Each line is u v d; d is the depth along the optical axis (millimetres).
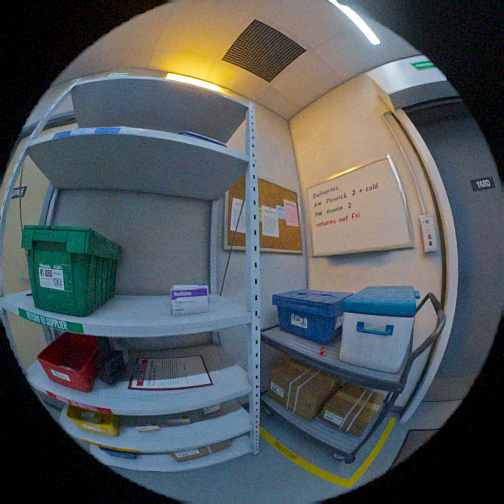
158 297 600
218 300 626
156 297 596
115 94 255
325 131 1059
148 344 572
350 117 818
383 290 514
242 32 345
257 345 441
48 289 141
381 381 245
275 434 515
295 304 742
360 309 421
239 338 858
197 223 795
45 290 133
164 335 303
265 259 1026
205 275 793
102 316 259
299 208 1260
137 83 262
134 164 411
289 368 804
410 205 573
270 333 814
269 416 702
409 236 586
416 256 550
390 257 700
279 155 1246
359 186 863
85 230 220
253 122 537
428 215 448
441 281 387
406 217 595
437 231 425
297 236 1214
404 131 473
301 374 722
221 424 382
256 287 461
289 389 647
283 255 1124
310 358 499
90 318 221
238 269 907
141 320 307
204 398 330
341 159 972
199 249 789
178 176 552
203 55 558
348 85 710
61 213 352
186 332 334
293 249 1170
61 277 176
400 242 638
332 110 946
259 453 354
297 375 718
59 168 217
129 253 586
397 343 281
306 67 687
